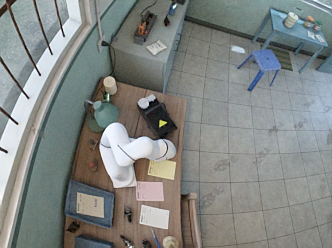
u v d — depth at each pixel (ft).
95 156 1.976
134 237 1.441
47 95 1.251
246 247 3.529
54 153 1.177
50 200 0.765
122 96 3.037
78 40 1.995
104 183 1.781
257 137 6.610
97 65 2.760
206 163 4.981
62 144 1.427
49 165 0.996
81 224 1.015
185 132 5.327
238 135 6.282
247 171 5.461
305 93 9.672
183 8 5.273
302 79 10.331
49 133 1.156
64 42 1.709
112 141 1.532
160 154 2.003
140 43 3.706
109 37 3.159
